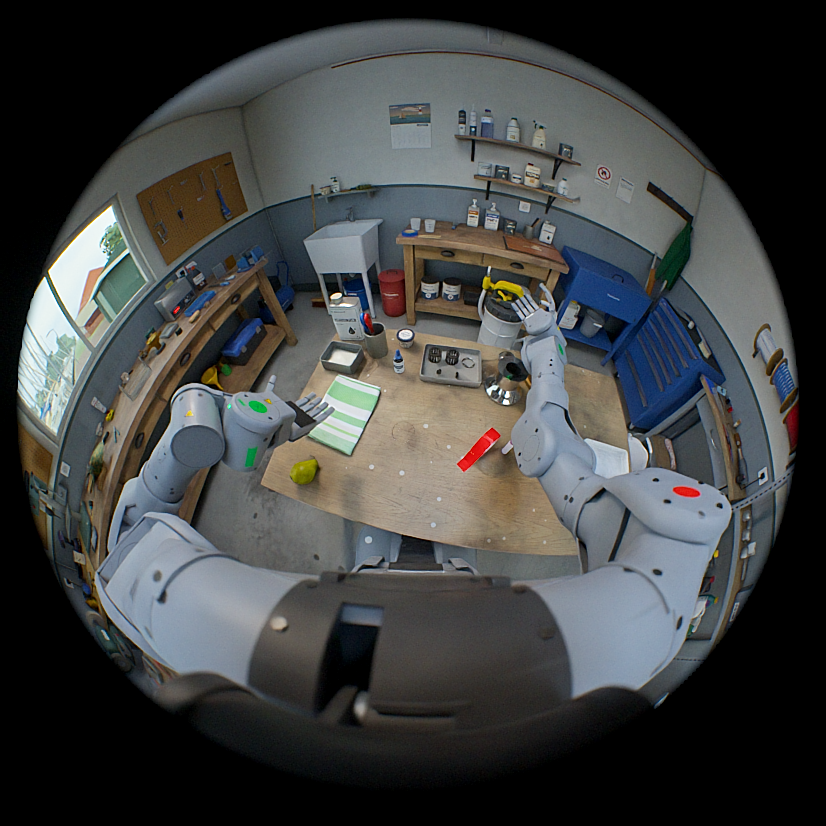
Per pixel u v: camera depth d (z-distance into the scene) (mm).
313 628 57
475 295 1880
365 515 564
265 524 1242
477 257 1386
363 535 899
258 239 1695
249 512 1276
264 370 1906
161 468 189
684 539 60
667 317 924
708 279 545
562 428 381
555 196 968
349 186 1399
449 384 761
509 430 669
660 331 1023
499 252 1259
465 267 1919
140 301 792
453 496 582
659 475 135
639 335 1276
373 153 1112
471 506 565
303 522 1261
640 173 483
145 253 664
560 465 289
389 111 751
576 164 685
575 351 1900
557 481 277
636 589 52
